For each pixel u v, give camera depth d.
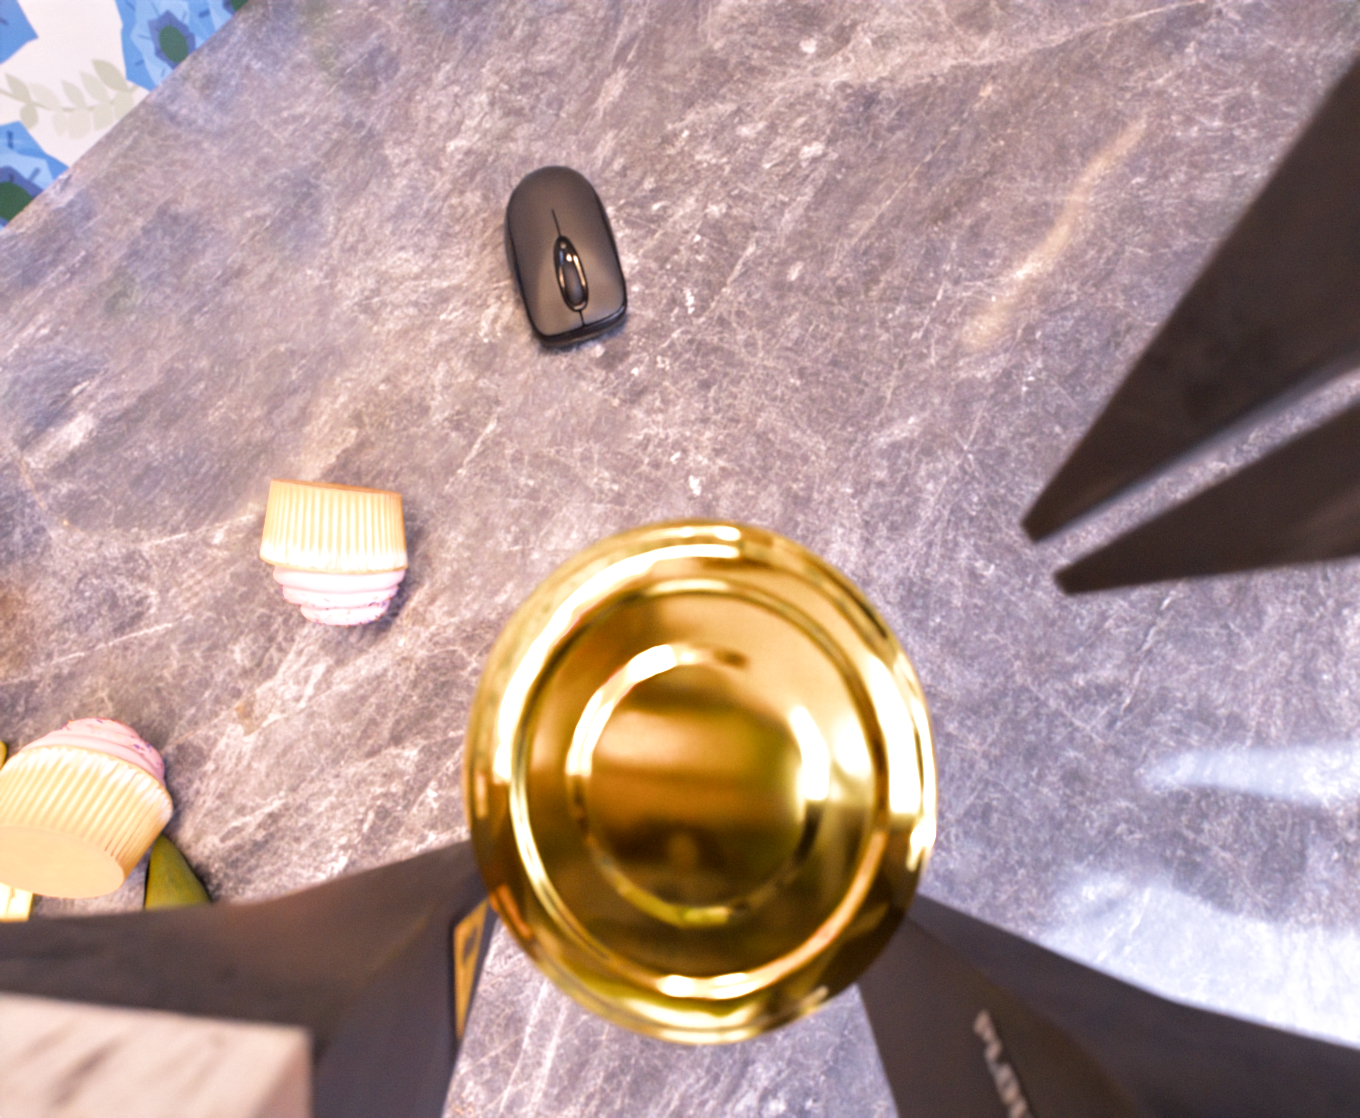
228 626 0.299
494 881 0.067
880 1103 0.218
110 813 0.235
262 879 0.264
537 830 0.066
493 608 0.285
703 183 0.338
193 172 0.387
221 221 0.373
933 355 0.294
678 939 0.065
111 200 0.389
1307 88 0.310
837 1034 0.225
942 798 0.242
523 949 0.067
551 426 0.308
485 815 0.066
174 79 0.414
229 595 0.303
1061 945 0.224
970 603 0.261
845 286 0.310
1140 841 0.230
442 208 0.355
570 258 0.296
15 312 0.372
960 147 0.324
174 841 0.265
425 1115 0.059
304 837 0.267
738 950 0.065
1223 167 0.303
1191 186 0.302
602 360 0.315
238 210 0.374
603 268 0.299
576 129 0.359
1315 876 0.221
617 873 0.065
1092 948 0.223
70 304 0.369
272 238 0.364
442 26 0.397
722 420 0.298
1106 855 0.230
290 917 0.053
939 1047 0.061
